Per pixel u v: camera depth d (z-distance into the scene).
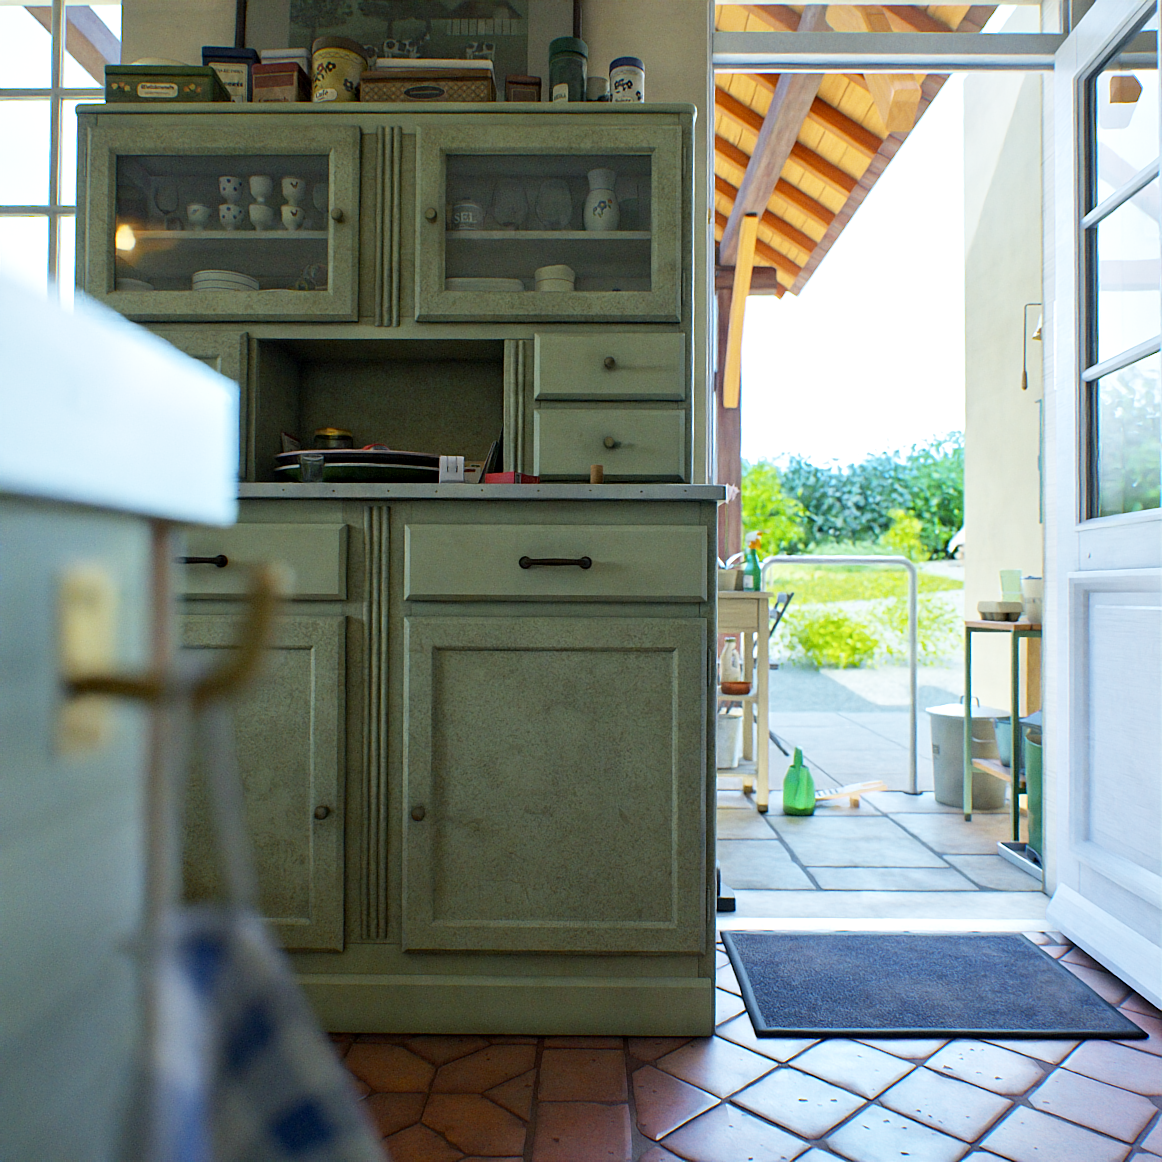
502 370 2.171
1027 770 2.854
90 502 0.200
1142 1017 1.791
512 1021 1.707
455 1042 1.683
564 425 1.859
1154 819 1.850
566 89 1.942
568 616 1.728
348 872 1.724
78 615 0.185
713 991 1.718
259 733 1.715
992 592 4.154
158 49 2.211
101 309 1.870
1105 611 2.045
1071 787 2.149
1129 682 1.945
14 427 0.169
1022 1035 1.705
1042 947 2.148
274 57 2.059
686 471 1.877
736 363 5.704
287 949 1.705
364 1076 1.562
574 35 2.169
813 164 4.584
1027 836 3.141
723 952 2.119
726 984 1.939
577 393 1.861
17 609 0.186
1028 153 3.821
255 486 1.707
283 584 0.189
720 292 5.924
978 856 2.896
